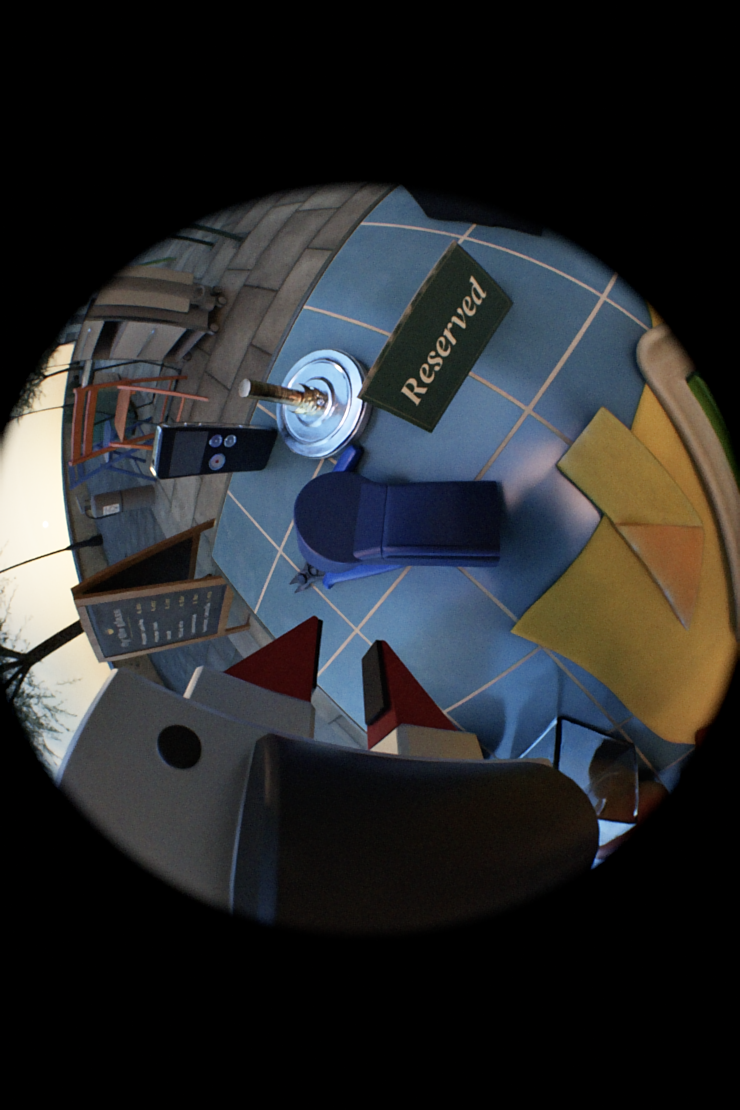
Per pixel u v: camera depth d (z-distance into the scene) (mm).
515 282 98
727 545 63
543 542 139
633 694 118
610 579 121
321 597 239
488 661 174
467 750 66
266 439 213
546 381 113
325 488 149
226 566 312
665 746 102
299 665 72
